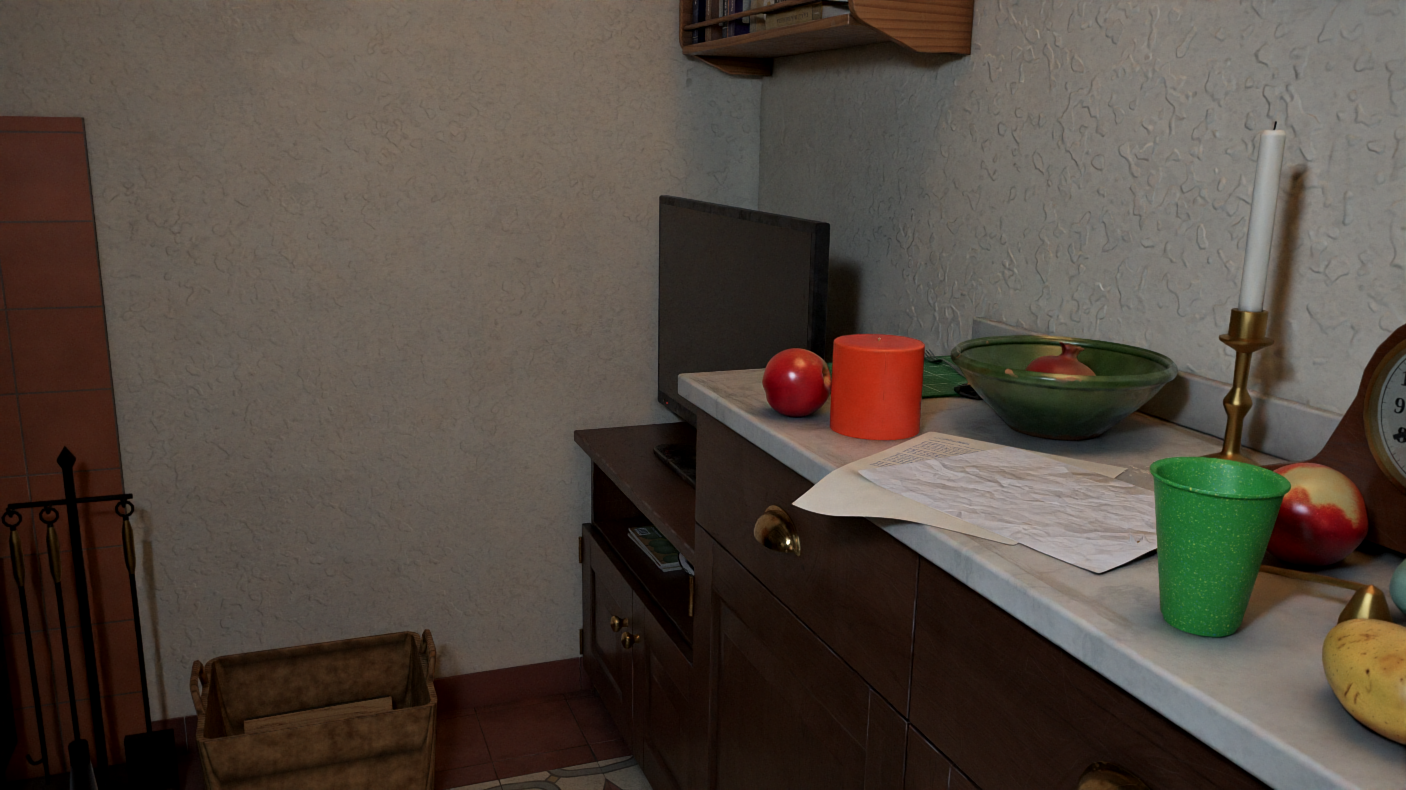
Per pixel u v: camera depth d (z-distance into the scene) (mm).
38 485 2025
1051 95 1473
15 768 2121
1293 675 678
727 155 2358
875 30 1582
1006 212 1582
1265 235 1015
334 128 2076
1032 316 1542
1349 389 1085
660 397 2357
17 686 2089
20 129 1892
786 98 2238
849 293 2041
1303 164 1118
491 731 2336
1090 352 1310
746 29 2039
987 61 1600
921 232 1796
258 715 2168
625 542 2265
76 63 1909
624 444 2250
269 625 2241
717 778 1550
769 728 1344
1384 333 1047
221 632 2211
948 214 1720
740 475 1375
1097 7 1381
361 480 2241
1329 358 1104
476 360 2268
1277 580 825
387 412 2228
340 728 1909
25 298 1951
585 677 2512
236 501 2165
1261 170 1006
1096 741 777
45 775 1960
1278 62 1137
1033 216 1525
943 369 1542
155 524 2122
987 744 905
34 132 1900
